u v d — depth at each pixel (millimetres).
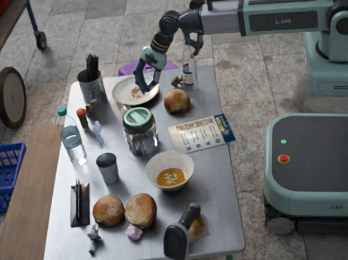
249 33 1430
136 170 1663
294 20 1370
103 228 1499
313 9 1335
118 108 1920
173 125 1805
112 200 1500
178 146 1718
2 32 2737
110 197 1512
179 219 1488
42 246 1746
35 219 1845
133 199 1482
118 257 1413
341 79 1366
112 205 1487
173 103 1828
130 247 1435
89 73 1829
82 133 1839
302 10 1345
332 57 1374
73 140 1630
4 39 2685
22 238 1784
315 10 1336
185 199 1543
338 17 1287
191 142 1724
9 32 2752
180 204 1531
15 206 1907
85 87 1872
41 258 1707
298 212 1864
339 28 1306
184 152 1693
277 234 1995
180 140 1739
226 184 1566
